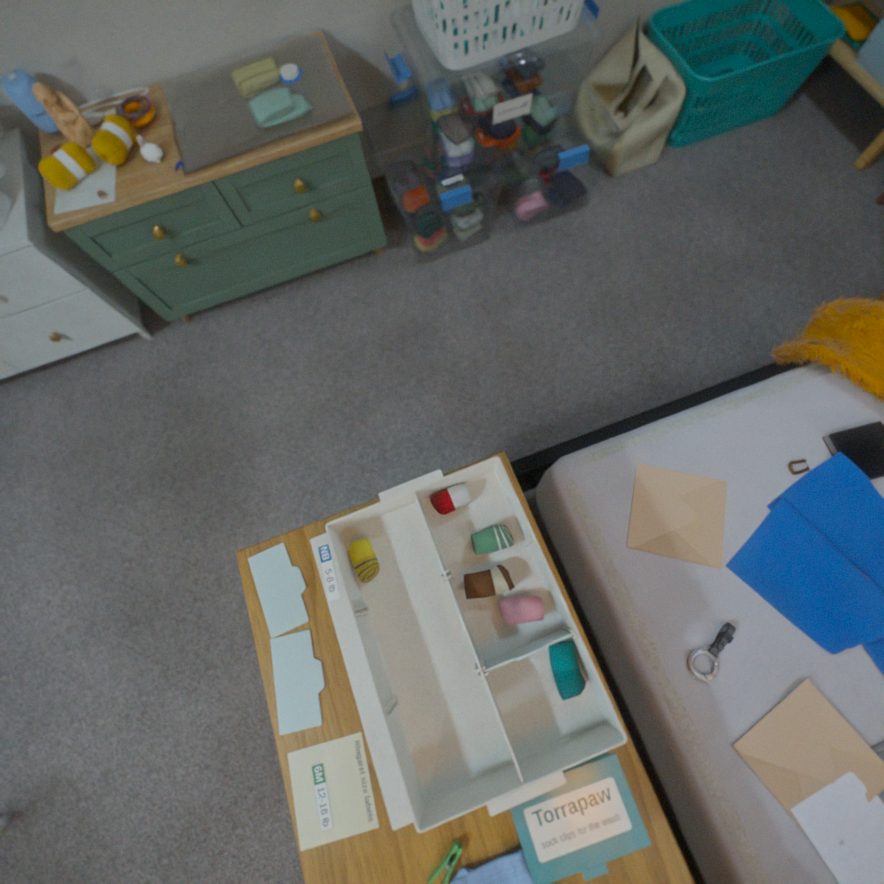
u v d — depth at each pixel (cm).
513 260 163.4
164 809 116.8
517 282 160.4
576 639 51.2
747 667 67.2
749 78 153.0
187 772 119.1
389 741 47.4
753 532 73.1
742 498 74.9
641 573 72.3
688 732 65.5
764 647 67.9
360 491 140.1
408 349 154.8
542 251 163.8
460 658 55.3
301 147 117.5
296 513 139.2
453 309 158.6
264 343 159.5
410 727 53.3
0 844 116.8
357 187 134.4
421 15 113.0
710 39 175.4
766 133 174.1
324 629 57.8
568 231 165.8
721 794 62.9
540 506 95.2
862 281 151.3
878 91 152.6
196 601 132.9
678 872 47.8
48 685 128.3
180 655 128.5
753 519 73.8
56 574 138.3
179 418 152.3
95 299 134.8
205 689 125.2
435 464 141.2
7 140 124.3
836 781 61.6
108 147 112.2
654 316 152.4
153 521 141.5
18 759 122.8
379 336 157.2
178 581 135.1
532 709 53.1
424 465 141.3
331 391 151.7
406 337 156.3
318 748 53.6
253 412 151.2
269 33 128.3
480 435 143.2
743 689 66.4
